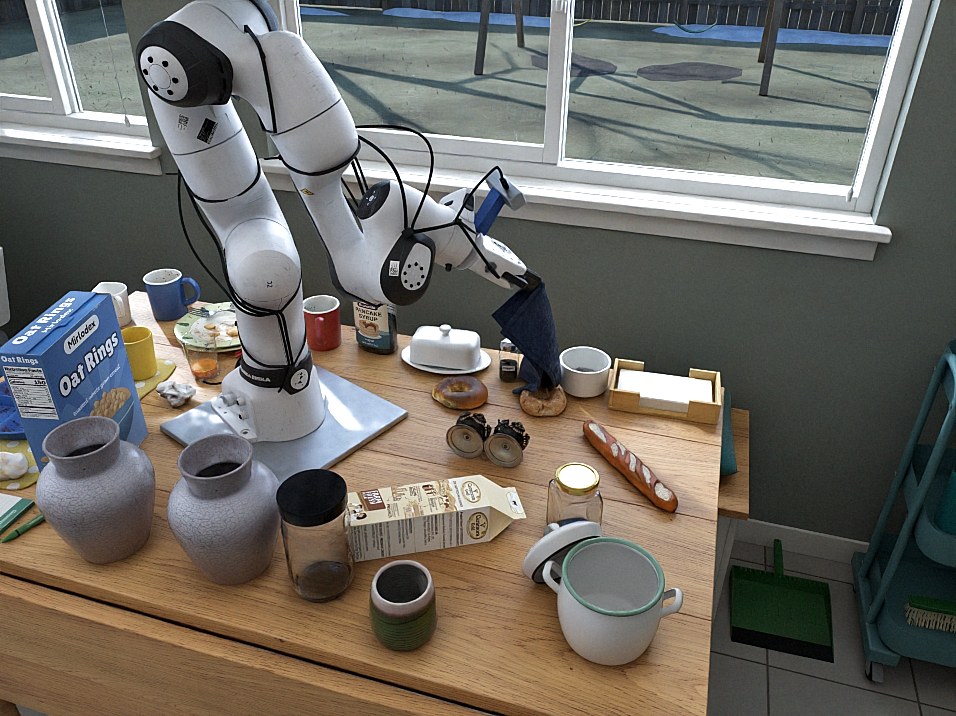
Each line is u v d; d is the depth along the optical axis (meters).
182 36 0.923
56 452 1.060
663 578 0.961
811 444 1.988
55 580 1.097
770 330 1.866
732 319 1.881
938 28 1.465
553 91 1.812
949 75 1.498
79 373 1.158
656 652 0.991
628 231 1.835
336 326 1.619
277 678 0.997
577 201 1.795
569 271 1.945
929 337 1.762
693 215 1.731
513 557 1.130
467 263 1.227
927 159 1.582
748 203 1.781
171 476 1.278
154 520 1.188
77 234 2.372
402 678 0.967
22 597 1.094
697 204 1.771
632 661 0.979
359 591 1.072
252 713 1.061
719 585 1.776
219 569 1.039
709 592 1.078
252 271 1.116
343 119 1.015
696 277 1.854
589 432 1.361
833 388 1.893
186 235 1.179
